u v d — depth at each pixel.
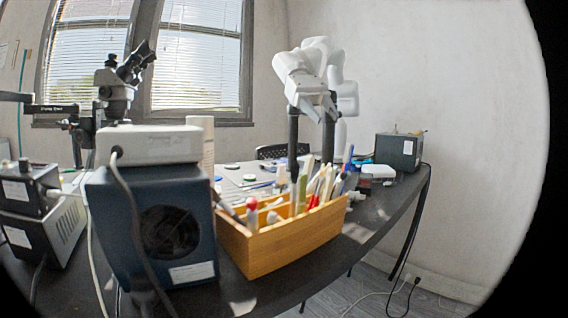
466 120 0.473
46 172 0.130
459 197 0.461
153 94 1.125
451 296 0.251
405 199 0.361
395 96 0.830
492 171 0.323
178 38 1.201
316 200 0.260
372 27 0.909
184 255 0.157
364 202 0.393
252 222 0.190
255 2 1.484
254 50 1.495
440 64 0.577
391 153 0.624
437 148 0.610
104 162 0.147
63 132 0.795
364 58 0.993
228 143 1.409
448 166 0.546
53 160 0.741
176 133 0.195
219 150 1.375
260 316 0.142
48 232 0.099
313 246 0.244
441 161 0.583
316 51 0.498
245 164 0.808
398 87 0.810
